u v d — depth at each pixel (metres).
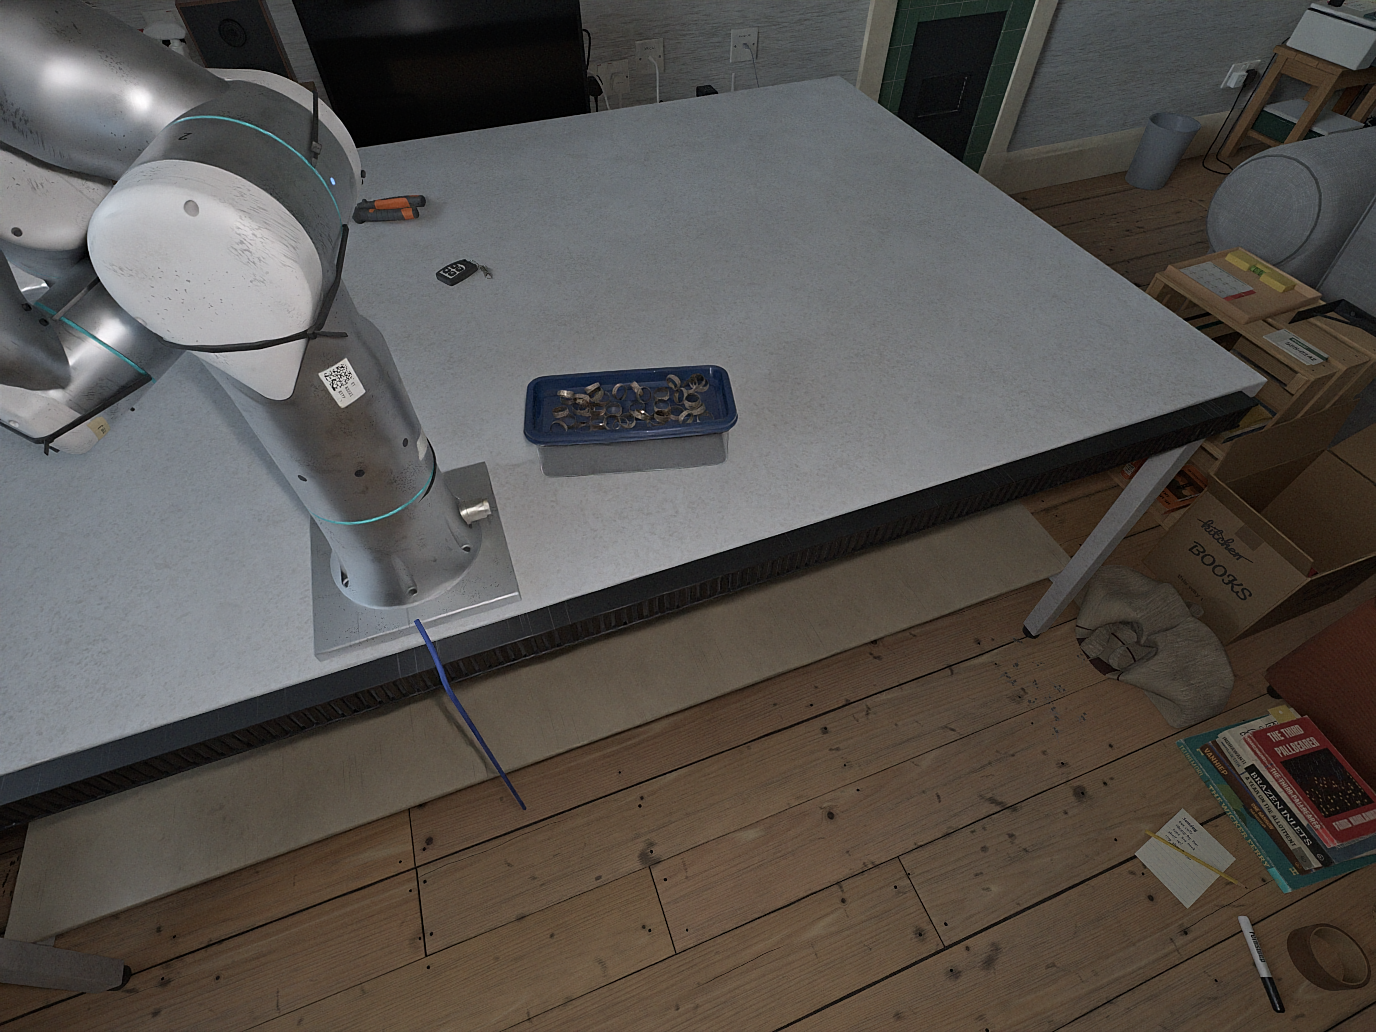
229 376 0.486
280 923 1.177
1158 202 2.777
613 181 1.324
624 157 1.390
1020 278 1.107
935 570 1.359
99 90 0.419
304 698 0.658
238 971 1.134
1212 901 1.194
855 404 0.916
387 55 1.624
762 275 1.115
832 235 1.194
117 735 0.632
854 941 1.158
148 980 1.126
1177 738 1.377
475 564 0.732
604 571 0.746
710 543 0.770
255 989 1.118
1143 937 1.160
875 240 1.183
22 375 0.541
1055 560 1.374
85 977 1.040
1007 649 1.504
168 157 0.398
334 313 0.481
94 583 0.739
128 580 0.741
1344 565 1.235
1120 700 1.428
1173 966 1.136
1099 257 2.515
